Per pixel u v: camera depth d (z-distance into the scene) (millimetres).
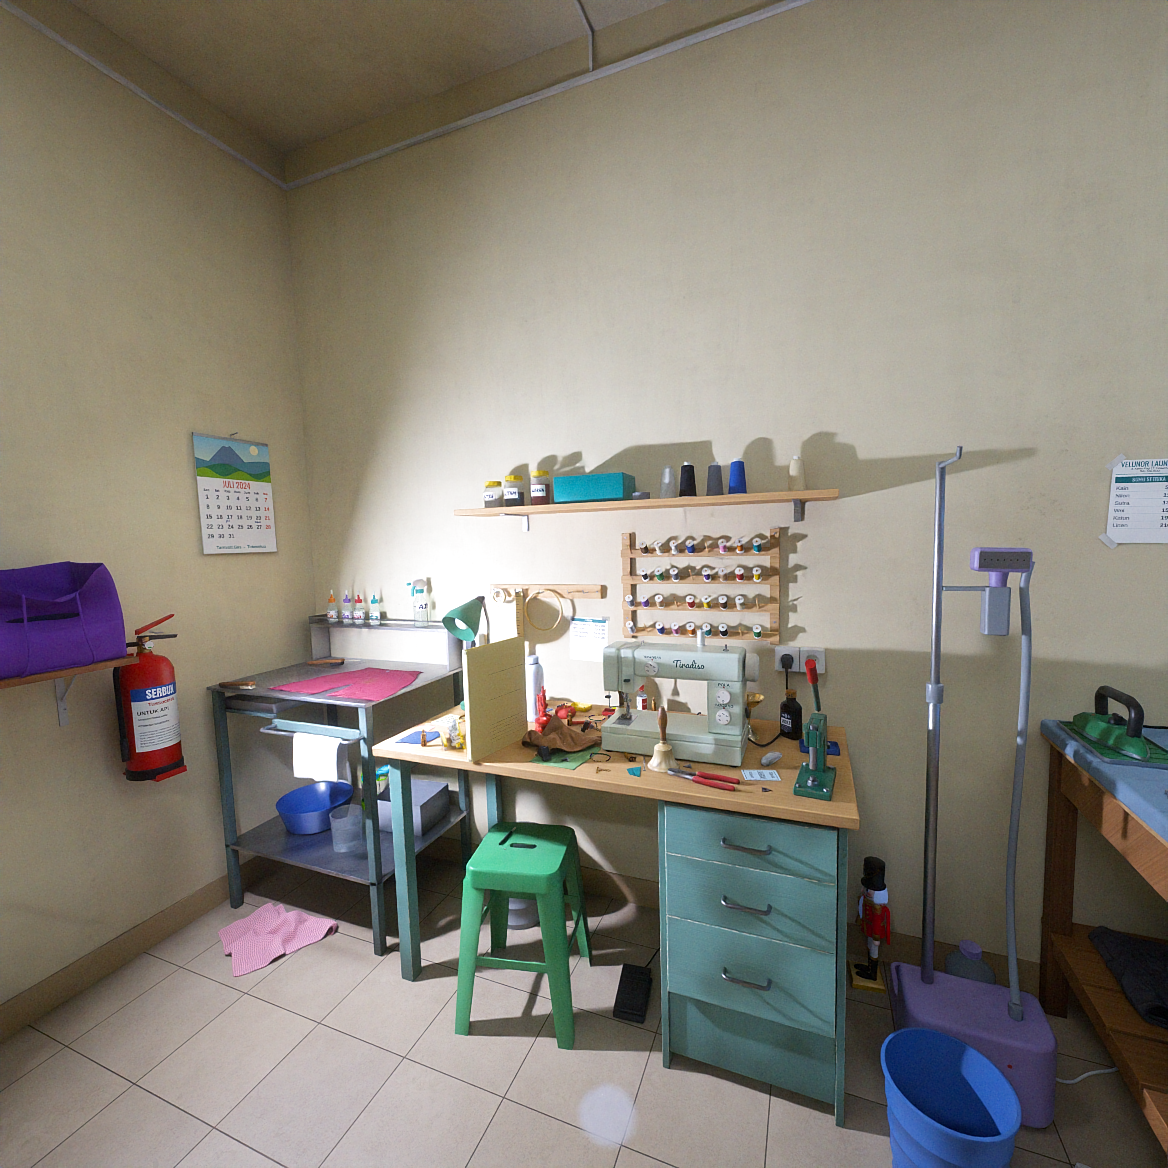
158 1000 1669
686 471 1700
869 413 1625
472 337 2093
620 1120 1288
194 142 2013
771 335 1705
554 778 1421
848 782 1323
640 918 1969
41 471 1620
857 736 1717
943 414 1557
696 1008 1375
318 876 2273
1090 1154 1192
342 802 2152
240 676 2189
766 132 1659
